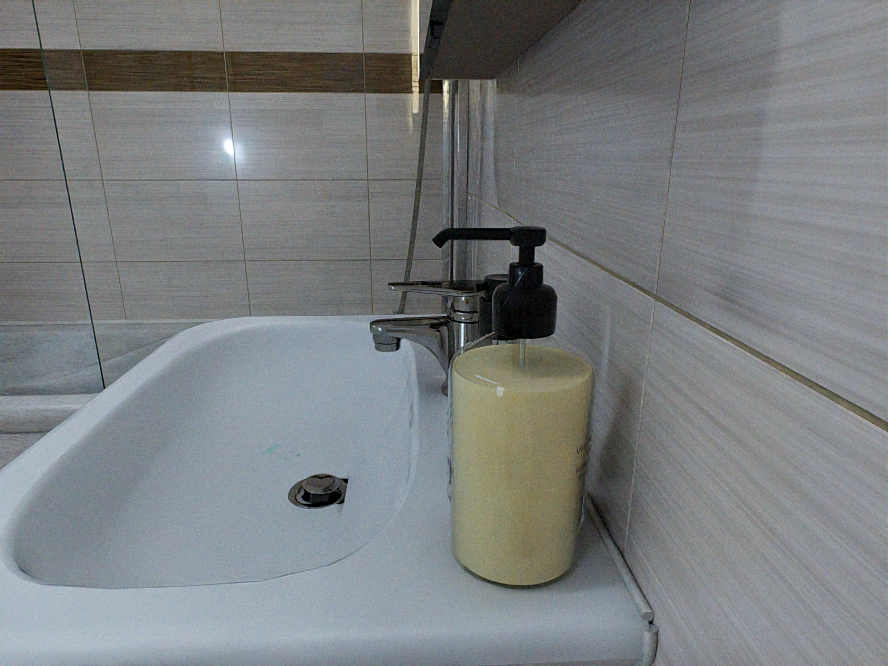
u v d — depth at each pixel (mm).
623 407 332
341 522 545
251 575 476
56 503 428
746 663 213
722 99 224
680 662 265
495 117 785
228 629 286
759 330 202
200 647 279
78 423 506
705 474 240
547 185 502
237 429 714
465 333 538
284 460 663
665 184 274
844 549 164
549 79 489
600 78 362
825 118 169
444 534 358
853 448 160
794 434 185
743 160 210
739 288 214
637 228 308
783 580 191
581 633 289
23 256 1787
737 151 214
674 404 268
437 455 453
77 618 292
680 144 258
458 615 295
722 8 223
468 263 1160
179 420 645
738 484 216
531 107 560
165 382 638
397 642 284
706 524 240
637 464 312
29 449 462
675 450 267
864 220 155
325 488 587
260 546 515
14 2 1584
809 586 179
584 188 398
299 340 818
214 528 539
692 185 248
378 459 631
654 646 289
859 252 157
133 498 521
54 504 426
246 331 798
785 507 190
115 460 519
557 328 476
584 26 393
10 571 327
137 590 312
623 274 329
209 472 622
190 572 478
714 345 232
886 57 147
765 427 200
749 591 210
